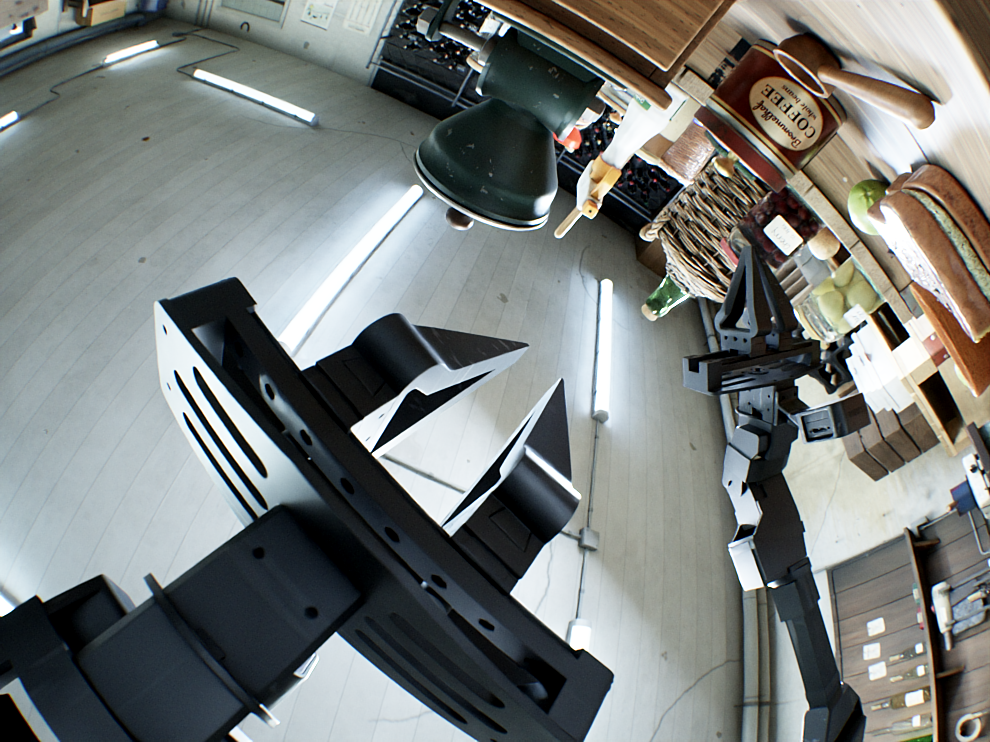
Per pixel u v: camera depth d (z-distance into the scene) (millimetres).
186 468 1137
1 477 706
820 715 241
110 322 1194
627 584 1737
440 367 114
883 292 445
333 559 80
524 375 2146
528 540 103
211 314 91
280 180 2068
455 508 138
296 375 96
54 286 1089
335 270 1828
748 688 1559
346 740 930
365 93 3190
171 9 2529
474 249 2545
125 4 1815
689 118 502
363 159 2556
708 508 2291
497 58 208
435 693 91
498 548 97
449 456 1684
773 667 1685
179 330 79
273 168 2095
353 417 98
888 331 1545
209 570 65
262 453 77
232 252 1665
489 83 225
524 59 208
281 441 72
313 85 2888
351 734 948
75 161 1367
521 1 161
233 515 1150
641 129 431
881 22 81
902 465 1474
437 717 1096
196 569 64
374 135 2807
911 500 1447
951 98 79
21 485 749
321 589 76
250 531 75
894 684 1044
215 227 1682
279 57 2966
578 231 3413
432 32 216
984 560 944
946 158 123
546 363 2278
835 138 340
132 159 1592
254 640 62
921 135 133
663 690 1495
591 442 2116
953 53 57
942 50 61
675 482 2268
